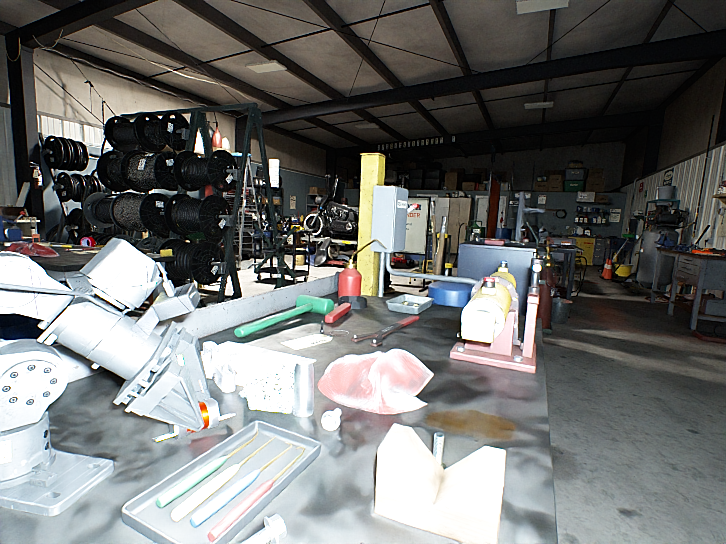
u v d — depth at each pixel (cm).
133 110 727.7
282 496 41.4
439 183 1397.5
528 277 232.9
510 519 39.7
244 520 36.7
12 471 39.8
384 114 1025.7
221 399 62.0
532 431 56.7
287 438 51.1
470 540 36.0
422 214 627.6
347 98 838.9
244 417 56.9
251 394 58.4
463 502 35.8
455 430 56.0
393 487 38.4
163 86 778.3
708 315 452.4
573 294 663.1
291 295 124.3
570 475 181.3
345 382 65.1
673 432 224.3
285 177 1166.2
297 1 509.4
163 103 783.2
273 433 52.1
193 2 492.7
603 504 163.3
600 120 1042.8
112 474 43.6
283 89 822.1
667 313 539.2
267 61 640.1
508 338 83.4
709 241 576.1
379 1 508.4
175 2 503.4
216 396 62.9
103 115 641.4
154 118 427.0
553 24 554.0
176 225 379.3
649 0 525.6
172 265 370.4
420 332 103.7
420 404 63.0
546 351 357.6
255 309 108.4
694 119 780.9
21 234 266.4
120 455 47.0
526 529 38.5
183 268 364.3
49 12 517.5
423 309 127.0
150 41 593.1
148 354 46.2
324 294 144.6
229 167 386.5
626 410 248.8
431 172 1399.8
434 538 36.9
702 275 449.9
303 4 517.2
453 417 59.6
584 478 179.6
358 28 582.4
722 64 681.7
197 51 637.9
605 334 423.8
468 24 580.0
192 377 53.6
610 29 599.2
